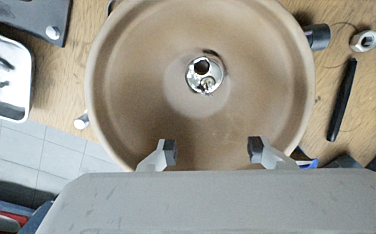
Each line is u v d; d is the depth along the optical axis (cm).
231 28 26.1
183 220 9.7
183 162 31.9
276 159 14.2
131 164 27.4
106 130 25.8
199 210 10.1
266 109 29.4
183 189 11.3
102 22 31.6
